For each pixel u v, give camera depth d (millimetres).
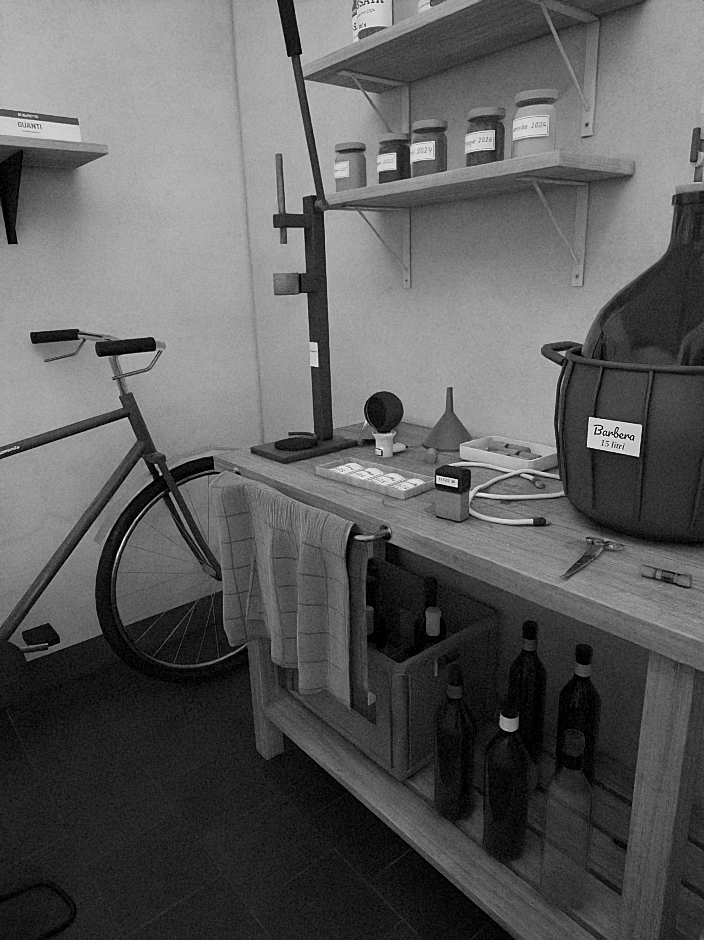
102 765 1565
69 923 1176
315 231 1280
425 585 1433
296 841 1334
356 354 1710
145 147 1741
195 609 2132
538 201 1214
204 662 1971
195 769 1541
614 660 1295
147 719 1724
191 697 1808
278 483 1192
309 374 1891
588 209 1143
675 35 983
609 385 819
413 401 1582
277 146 1784
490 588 1514
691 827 1152
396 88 1420
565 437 911
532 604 1427
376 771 1310
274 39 1701
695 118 985
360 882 1238
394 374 1614
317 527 1012
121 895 1231
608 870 1076
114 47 1644
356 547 1011
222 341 2002
